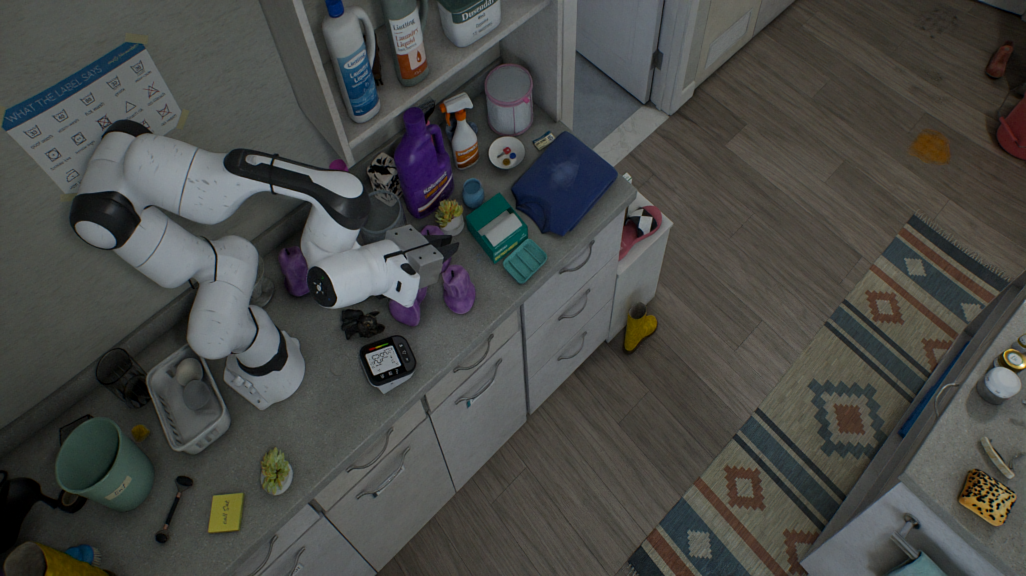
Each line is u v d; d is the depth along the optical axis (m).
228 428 1.598
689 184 3.064
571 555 2.285
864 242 2.844
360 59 1.426
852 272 2.774
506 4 1.725
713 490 2.359
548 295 1.916
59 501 1.515
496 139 2.023
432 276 1.294
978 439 1.469
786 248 2.855
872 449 2.391
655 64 3.164
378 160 1.869
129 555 1.463
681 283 2.801
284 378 1.599
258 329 1.438
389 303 1.671
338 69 1.425
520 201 1.880
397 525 2.084
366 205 1.148
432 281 1.304
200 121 1.503
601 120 3.304
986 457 1.448
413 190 1.789
